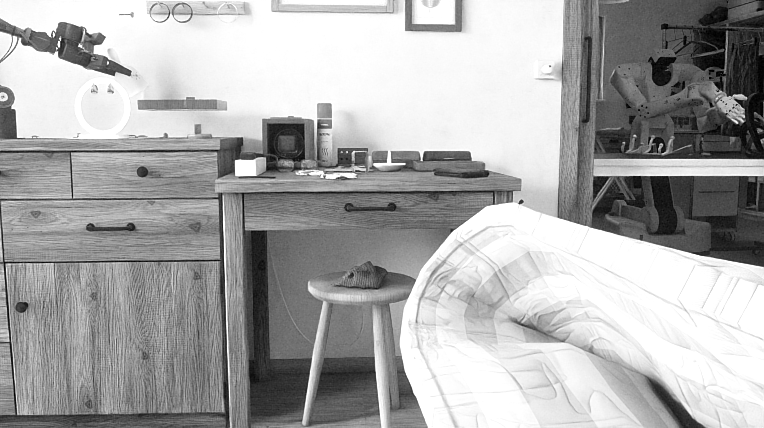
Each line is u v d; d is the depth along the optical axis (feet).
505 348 1.175
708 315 0.639
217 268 6.047
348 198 5.546
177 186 5.930
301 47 7.466
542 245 1.289
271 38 7.427
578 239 0.940
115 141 5.801
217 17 7.353
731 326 0.610
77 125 7.369
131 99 7.384
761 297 0.568
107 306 6.008
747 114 9.416
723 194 16.990
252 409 6.853
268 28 7.412
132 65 7.340
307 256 7.757
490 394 0.974
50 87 7.296
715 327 0.656
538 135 7.804
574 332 1.395
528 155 7.824
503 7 7.592
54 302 5.965
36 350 6.003
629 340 1.176
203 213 5.977
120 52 7.313
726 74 22.767
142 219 5.940
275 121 6.793
